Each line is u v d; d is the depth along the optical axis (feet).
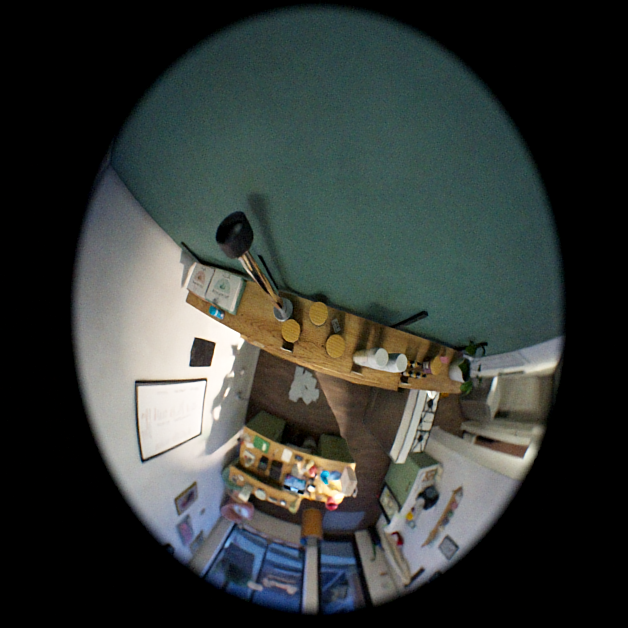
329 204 0.753
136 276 0.973
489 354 1.611
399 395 4.416
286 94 0.256
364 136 0.369
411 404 3.546
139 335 1.127
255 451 4.061
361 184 0.579
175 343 2.153
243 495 2.461
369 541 3.023
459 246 0.556
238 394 5.580
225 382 4.553
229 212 0.970
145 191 0.532
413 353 2.000
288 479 3.414
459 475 1.900
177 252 1.876
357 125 0.337
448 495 1.741
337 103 0.276
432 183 0.395
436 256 0.730
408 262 0.914
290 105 0.301
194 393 2.789
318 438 6.363
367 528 4.041
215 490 2.986
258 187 0.729
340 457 4.420
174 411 1.919
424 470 3.268
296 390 6.821
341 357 1.995
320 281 1.687
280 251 1.361
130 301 0.892
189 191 0.725
